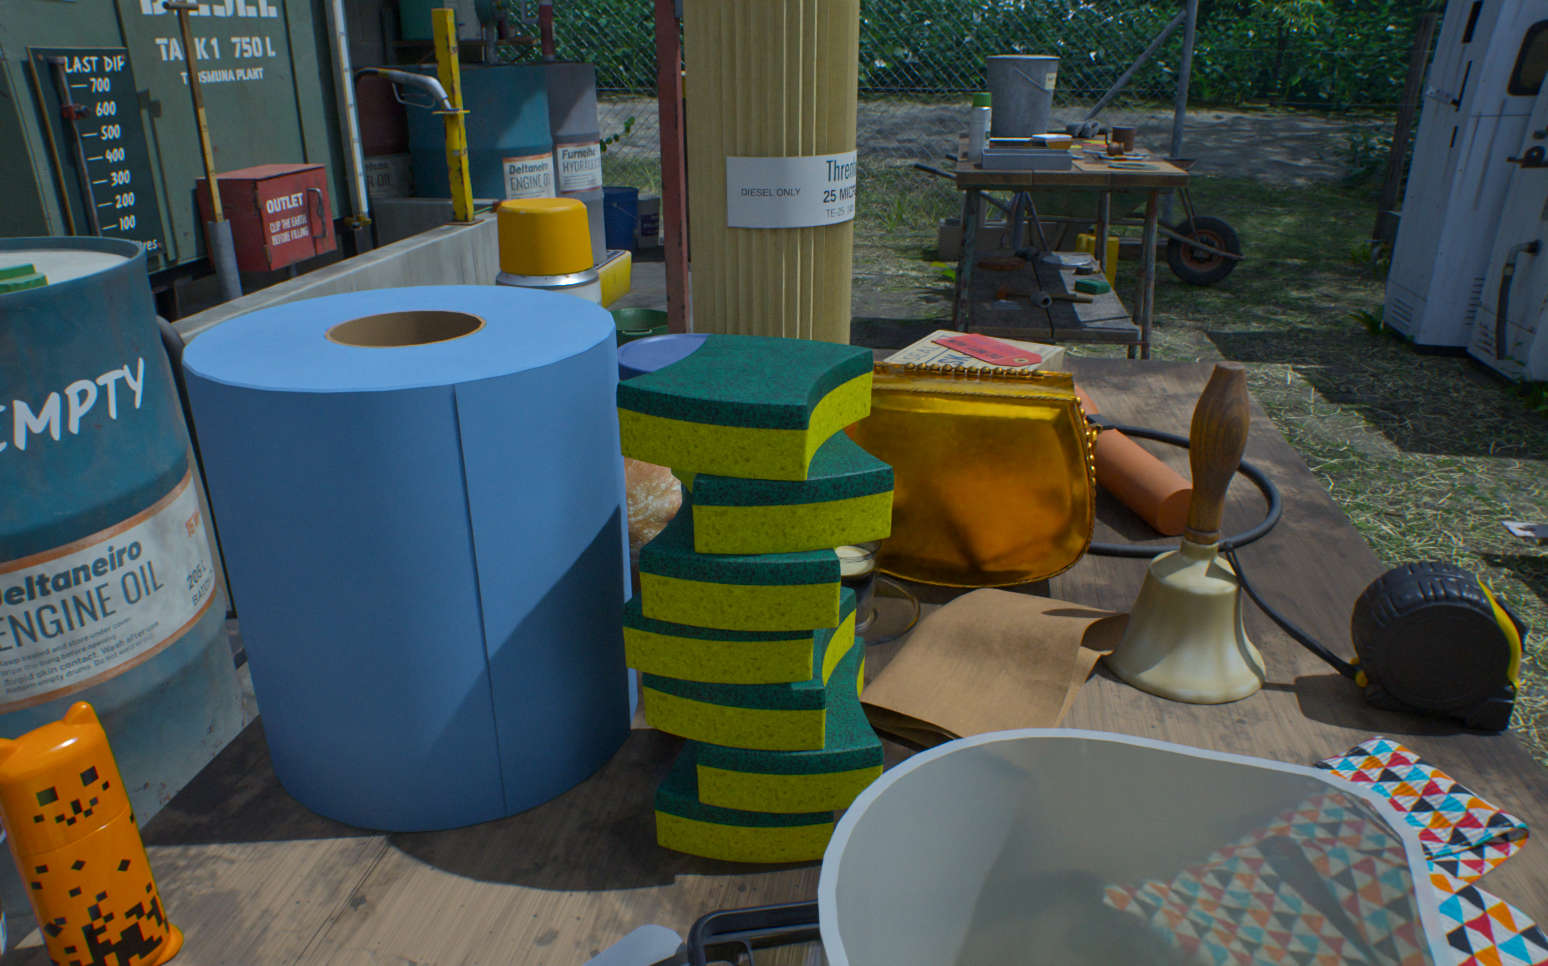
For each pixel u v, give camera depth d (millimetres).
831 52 825
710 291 904
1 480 1288
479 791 426
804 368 375
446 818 426
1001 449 575
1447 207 3941
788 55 810
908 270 5797
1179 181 3039
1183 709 503
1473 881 392
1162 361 1056
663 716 397
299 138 2908
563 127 4614
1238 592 511
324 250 2758
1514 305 3714
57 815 320
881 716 493
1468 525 2677
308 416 358
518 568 399
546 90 4214
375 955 369
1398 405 3585
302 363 383
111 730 1470
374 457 364
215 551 2238
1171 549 650
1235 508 721
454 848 420
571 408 398
